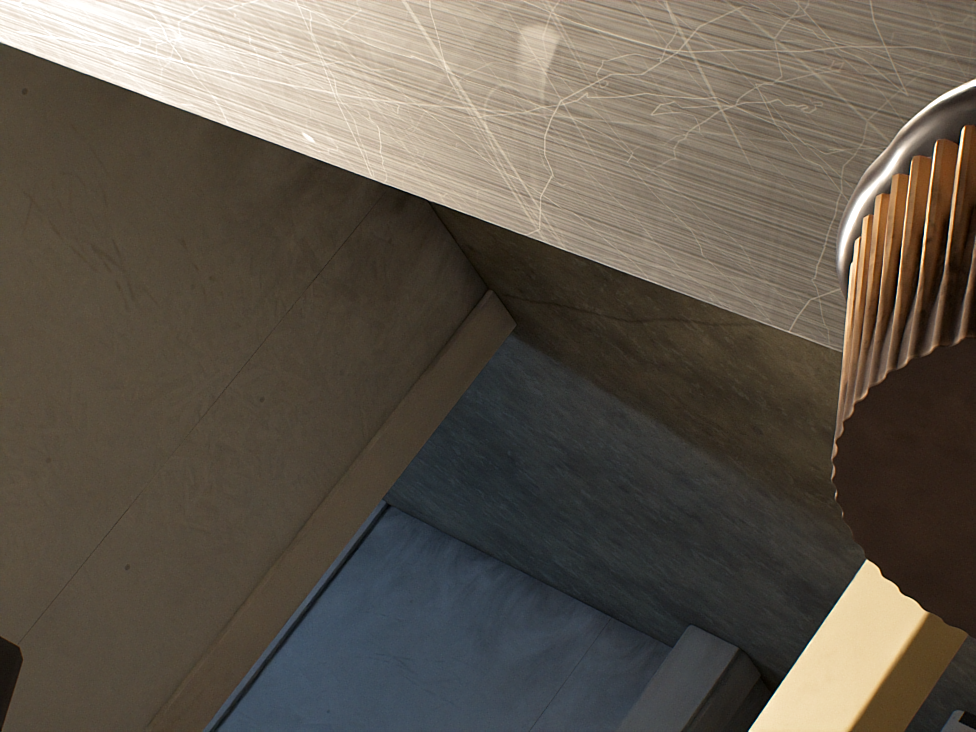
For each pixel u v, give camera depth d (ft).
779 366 9.807
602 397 11.692
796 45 1.034
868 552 0.802
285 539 10.899
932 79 0.984
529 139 1.323
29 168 9.165
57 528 9.858
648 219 1.310
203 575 10.581
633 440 11.965
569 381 11.815
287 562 10.901
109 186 9.483
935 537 0.784
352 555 16.875
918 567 0.799
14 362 9.414
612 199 1.319
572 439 12.646
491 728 15.417
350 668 16.244
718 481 11.642
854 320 0.785
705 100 1.138
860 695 5.304
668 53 1.121
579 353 11.340
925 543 0.788
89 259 9.527
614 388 11.451
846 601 5.473
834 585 11.868
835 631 5.436
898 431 0.750
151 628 10.448
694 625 14.344
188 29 1.536
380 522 16.953
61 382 9.624
